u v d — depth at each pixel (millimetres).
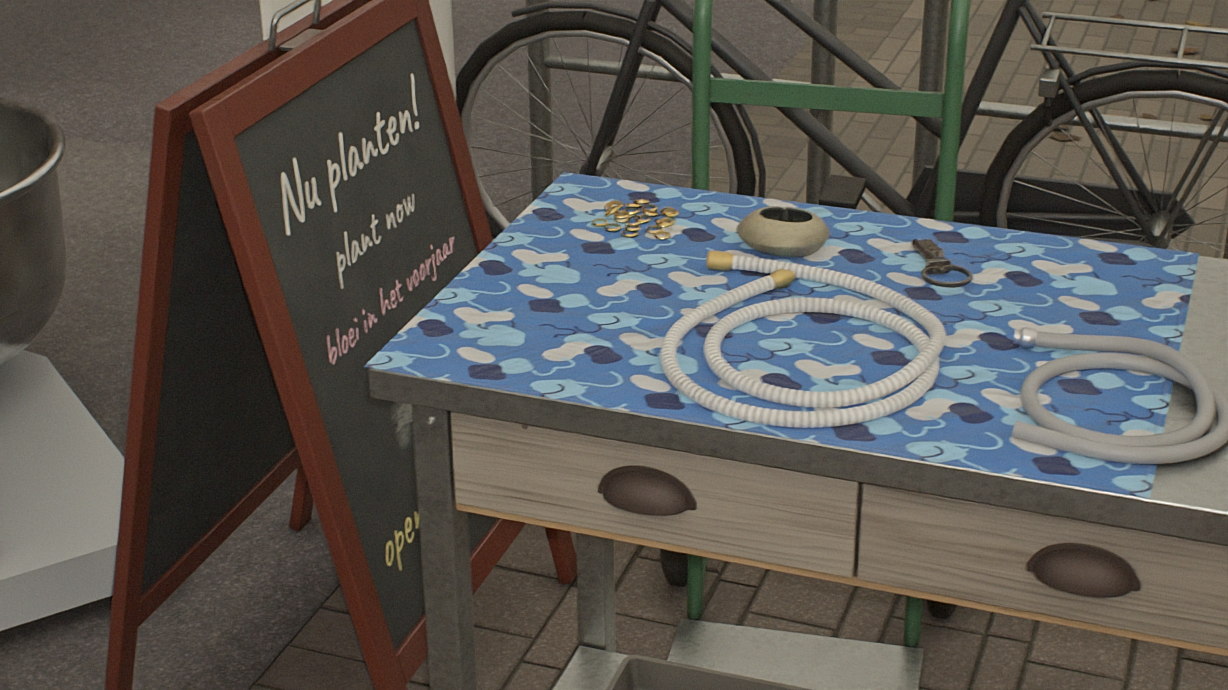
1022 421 1769
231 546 3155
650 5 3499
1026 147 3449
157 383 2445
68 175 4659
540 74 3981
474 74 3767
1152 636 1751
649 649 2890
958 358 1885
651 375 1857
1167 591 1714
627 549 3138
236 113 2256
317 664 2861
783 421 1754
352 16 2525
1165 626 1730
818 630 2932
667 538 1881
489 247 2138
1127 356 1853
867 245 2135
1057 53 3351
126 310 3970
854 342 1918
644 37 3584
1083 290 2025
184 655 2883
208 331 2555
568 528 1931
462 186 2781
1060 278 2052
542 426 1836
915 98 2502
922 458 1710
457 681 2062
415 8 2675
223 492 2815
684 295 2021
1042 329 1942
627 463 1858
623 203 2241
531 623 2955
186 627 2949
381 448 2535
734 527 1847
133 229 4355
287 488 3320
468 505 1950
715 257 2065
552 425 1831
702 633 2916
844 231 2171
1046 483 1675
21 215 3152
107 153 4792
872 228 2178
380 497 2525
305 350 2378
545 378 1853
